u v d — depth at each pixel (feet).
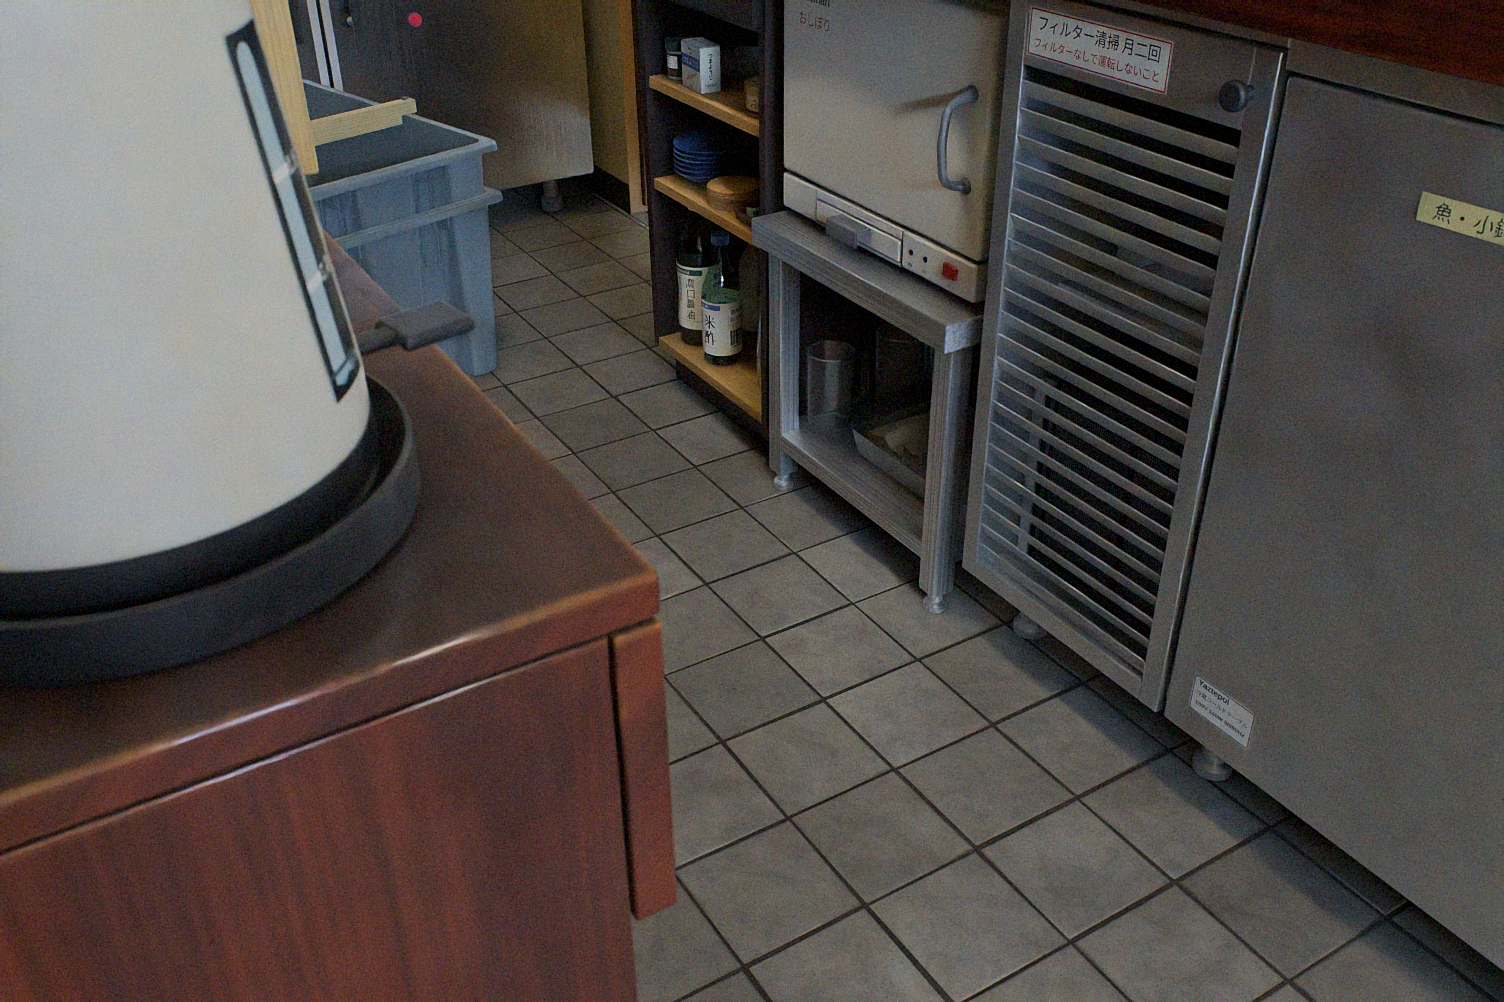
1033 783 5.300
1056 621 5.459
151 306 1.161
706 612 6.295
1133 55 4.276
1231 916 4.721
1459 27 3.241
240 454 1.256
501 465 1.583
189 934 1.282
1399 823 4.239
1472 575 3.766
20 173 1.071
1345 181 3.759
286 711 1.227
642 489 7.251
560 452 7.608
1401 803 4.210
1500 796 3.891
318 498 1.348
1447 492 3.760
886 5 5.399
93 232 1.114
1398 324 3.743
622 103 10.533
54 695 1.231
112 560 1.226
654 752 1.514
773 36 6.223
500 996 1.556
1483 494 3.666
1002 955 4.590
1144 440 4.735
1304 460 4.157
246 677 1.250
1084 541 5.619
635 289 9.638
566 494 1.526
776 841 5.049
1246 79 3.938
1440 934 4.650
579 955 1.597
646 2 7.152
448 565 1.405
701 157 7.333
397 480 1.424
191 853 1.242
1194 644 4.811
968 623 6.195
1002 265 5.121
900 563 6.620
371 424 1.461
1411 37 3.352
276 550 1.319
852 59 5.699
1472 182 3.444
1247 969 4.526
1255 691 4.617
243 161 1.210
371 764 1.306
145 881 1.229
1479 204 3.445
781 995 4.461
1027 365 5.517
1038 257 4.955
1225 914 4.729
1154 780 5.306
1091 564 5.622
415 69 9.632
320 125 7.863
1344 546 4.118
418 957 1.457
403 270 7.703
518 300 9.492
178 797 1.207
